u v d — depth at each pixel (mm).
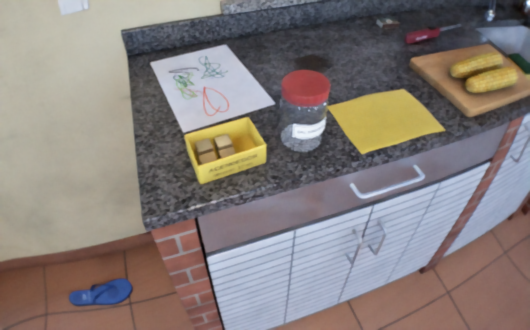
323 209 756
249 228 706
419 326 1198
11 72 839
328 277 1017
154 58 906
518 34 1234
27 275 1318
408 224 968
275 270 869
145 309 1277
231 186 590
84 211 1256
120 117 1058
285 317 1127
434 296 1290
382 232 939
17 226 1185
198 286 793
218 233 681
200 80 829
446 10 1152
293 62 888
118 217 1336
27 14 765
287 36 994
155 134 688
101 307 1265
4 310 1204
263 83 819
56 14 803
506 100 744
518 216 1533
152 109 747
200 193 579
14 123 935
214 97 778
